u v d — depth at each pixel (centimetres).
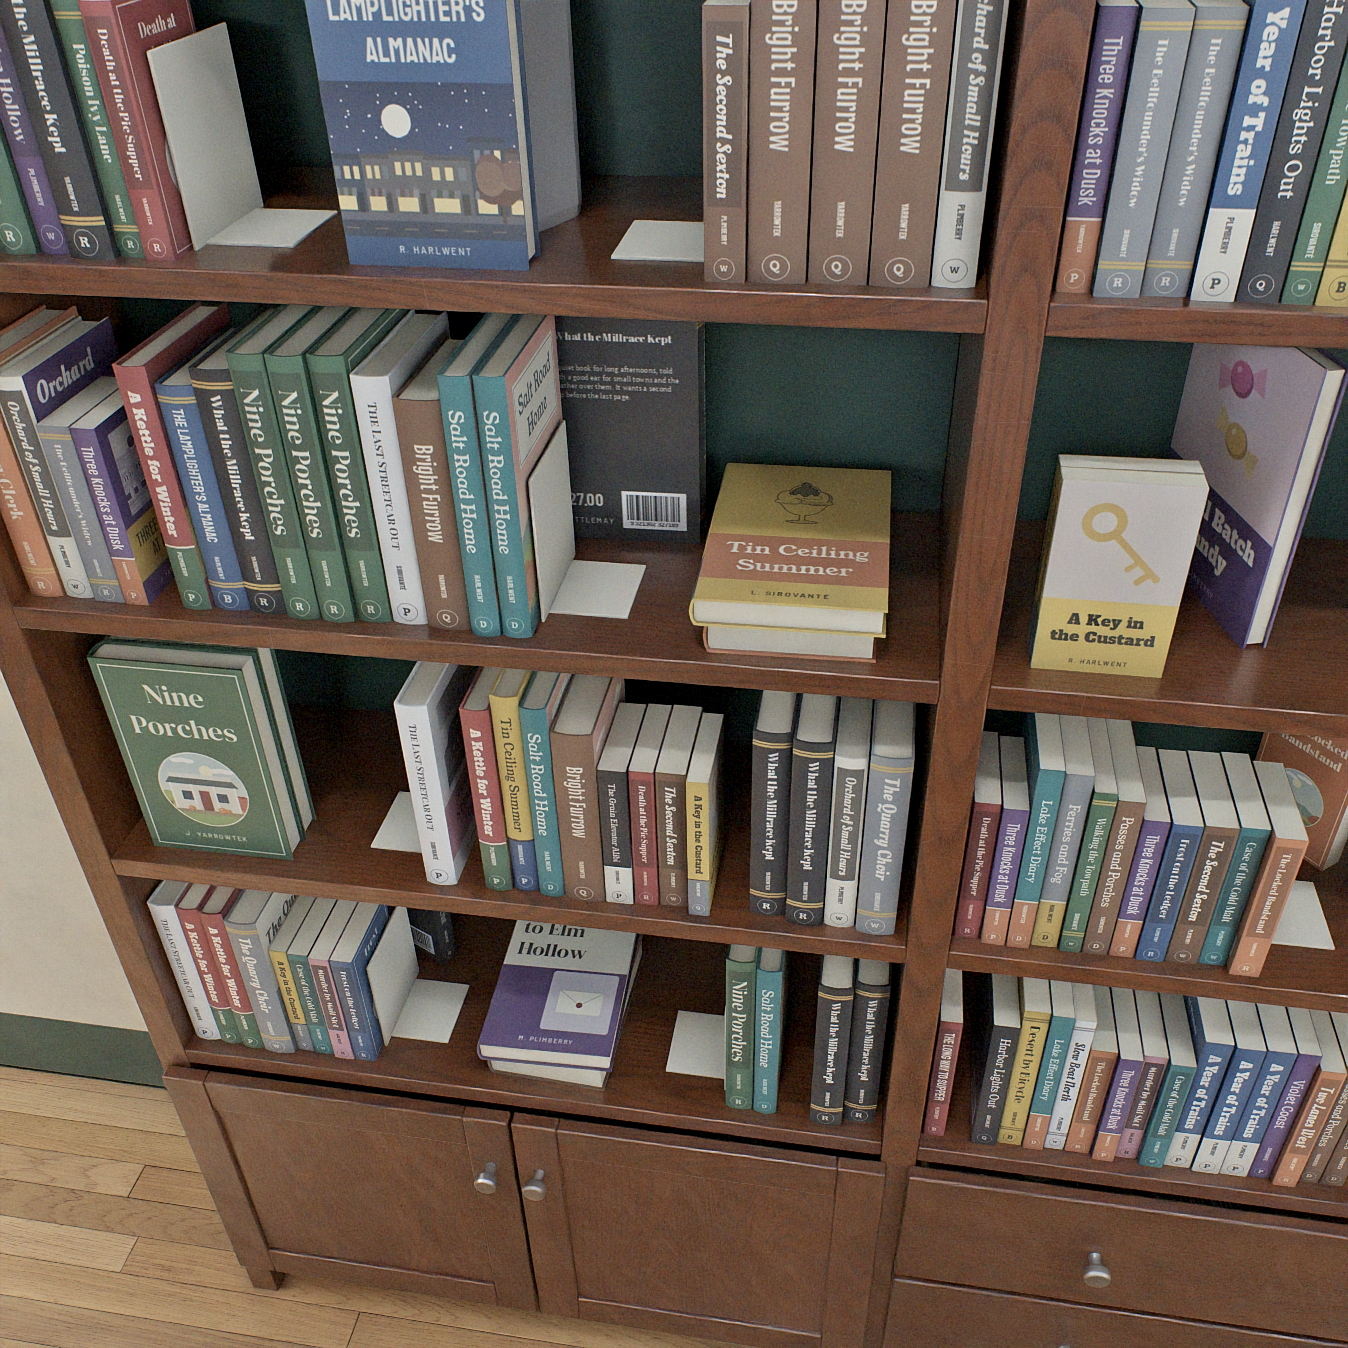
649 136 110.7
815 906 123.8
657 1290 165.4
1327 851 128.8
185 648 123.0
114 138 90.6
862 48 79.6
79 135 90.8
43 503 111.5
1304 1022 128.4
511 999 150.2
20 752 172.4
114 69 87.7
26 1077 217.8
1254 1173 137.1
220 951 143.5
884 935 124.2
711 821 121.7
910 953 123.3
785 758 114.7
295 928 145.9
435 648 110.8
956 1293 153.3
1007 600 114.0
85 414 108.1
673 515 121.7
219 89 98.5
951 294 86.5
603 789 119.7
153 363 102.9
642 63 107.4
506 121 86.2
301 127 115.3
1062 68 76.6
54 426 106.3
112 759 133.9
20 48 87.6
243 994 147.9
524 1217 160.7
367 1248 171.5
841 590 104.7
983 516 94.8
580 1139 147.2
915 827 125.3
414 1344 179.9
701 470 119.0
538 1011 148.6
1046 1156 139.9
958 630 101.0
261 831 132.3
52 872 186.4
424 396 100.7
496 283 90.4
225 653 122.5
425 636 111.0
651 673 108.5
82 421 107.0
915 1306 156.5
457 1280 171.5
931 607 113.3
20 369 106.7
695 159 111.2
